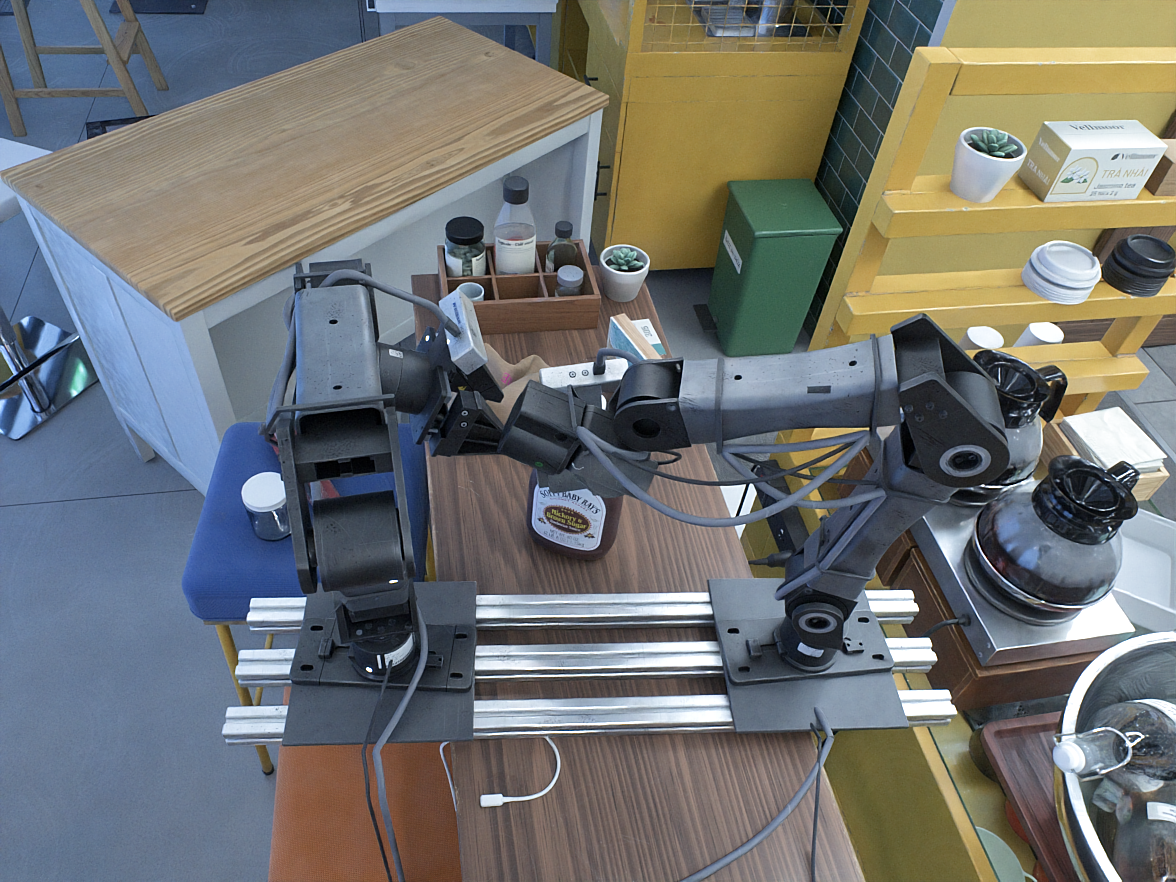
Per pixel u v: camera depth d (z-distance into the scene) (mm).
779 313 2844
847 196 2718
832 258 2847
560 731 930
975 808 1340
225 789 1890
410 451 1593
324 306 707
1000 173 1056
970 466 693
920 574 1172
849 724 934
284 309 793
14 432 2493
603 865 854
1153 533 2582
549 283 1405
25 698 1990
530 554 1094
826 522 862
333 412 623
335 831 1141
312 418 617
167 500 2390
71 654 2070
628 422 736
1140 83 1045
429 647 946
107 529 2312
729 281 2846
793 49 2527
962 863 1042
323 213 1802
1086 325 3017
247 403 2280
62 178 1814
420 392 836
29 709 1974
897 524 771
